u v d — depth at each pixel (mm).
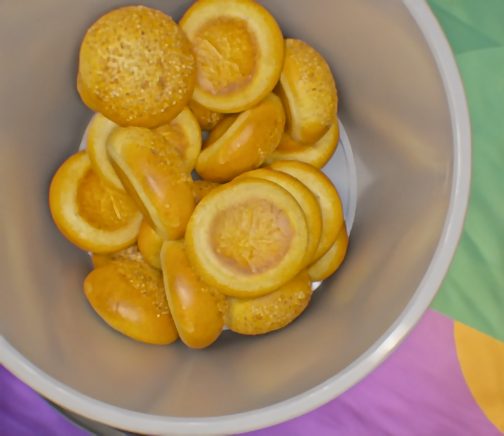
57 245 604
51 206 586
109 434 459
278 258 532
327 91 575
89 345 515
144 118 540
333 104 584
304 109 571
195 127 586
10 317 462
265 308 579
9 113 529
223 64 564
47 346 470
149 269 600
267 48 554
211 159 579
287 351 537
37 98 561
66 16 524
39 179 595
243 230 531
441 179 457
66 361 468
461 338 677
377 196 600
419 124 493
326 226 589
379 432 675
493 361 677
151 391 476
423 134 488
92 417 433
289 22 585
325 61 587
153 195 513
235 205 530
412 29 450
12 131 540
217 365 547
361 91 584
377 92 553
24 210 561
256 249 532
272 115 582
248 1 552
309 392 434
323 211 587
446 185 447
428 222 467
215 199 530
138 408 441
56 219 584
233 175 588
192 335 548
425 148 487
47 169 610
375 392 676
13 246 525
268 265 530
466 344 677
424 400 676
